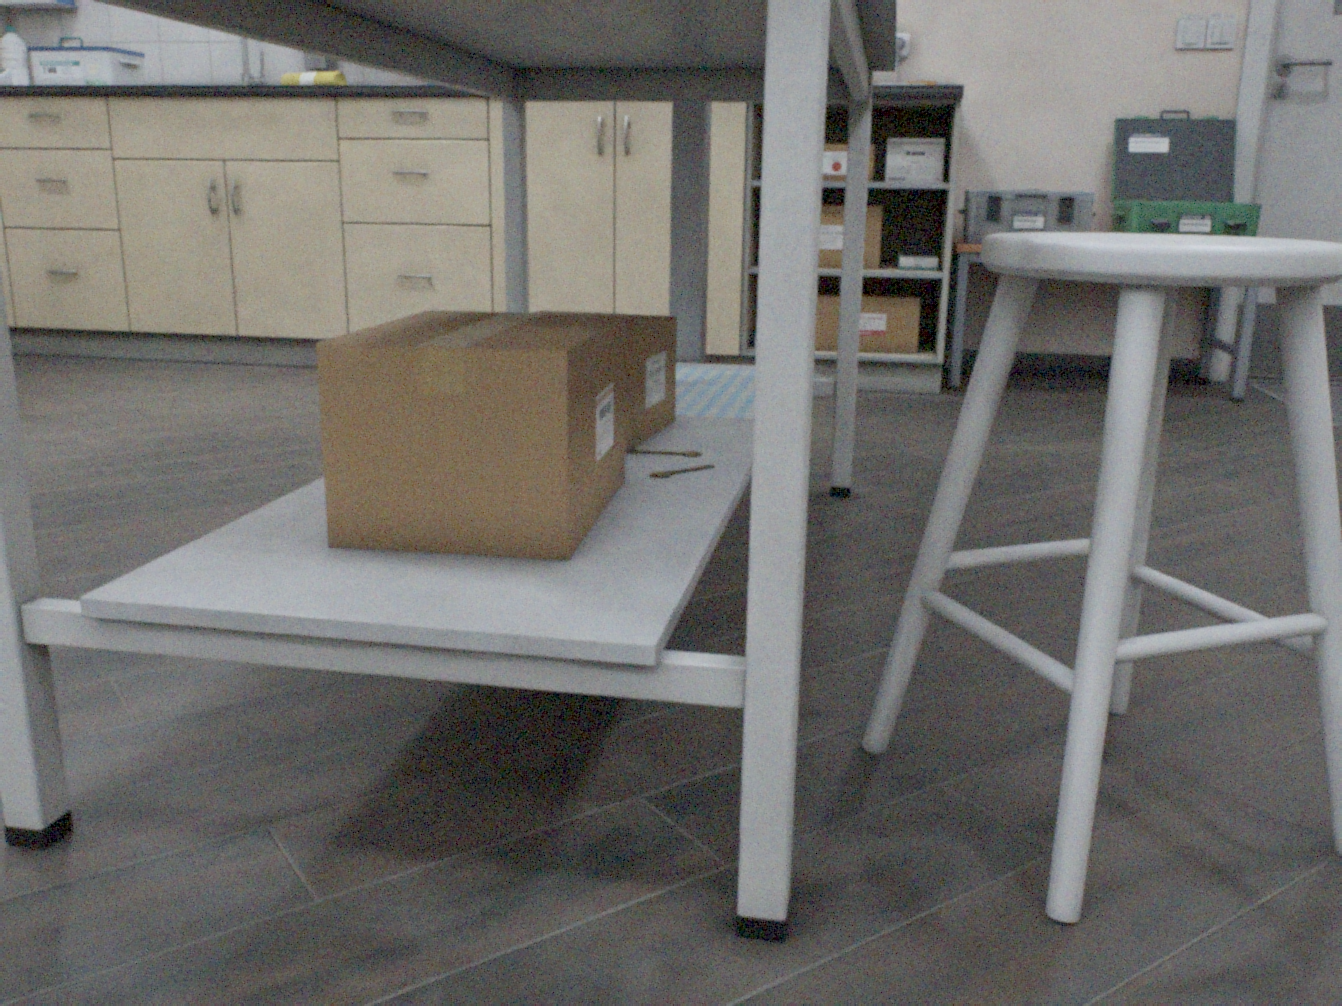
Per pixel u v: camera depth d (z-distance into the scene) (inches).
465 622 37.38
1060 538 82.81
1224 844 43.83
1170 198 146.74
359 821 44.49
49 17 172.70
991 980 36.03
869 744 50.57
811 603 68.91
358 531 44.56
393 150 144.81
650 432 65.77
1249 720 54.31
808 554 78.25
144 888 40.06
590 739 51.42
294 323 152.81
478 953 36.93
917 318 142.32
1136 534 50.63
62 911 38.73
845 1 46.27
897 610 67.97
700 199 93.08
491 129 141.98
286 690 55.93
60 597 67.97
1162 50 147.47
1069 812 38.70
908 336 142.97
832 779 48.24
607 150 140.08
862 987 35.62
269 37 54.56
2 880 40.39
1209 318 152.64
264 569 42.22
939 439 115.76
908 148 139.25
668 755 50.07
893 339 143.26
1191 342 155.27
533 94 90.30
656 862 42.08
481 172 143.49
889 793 47.18
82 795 46.07
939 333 139.06
